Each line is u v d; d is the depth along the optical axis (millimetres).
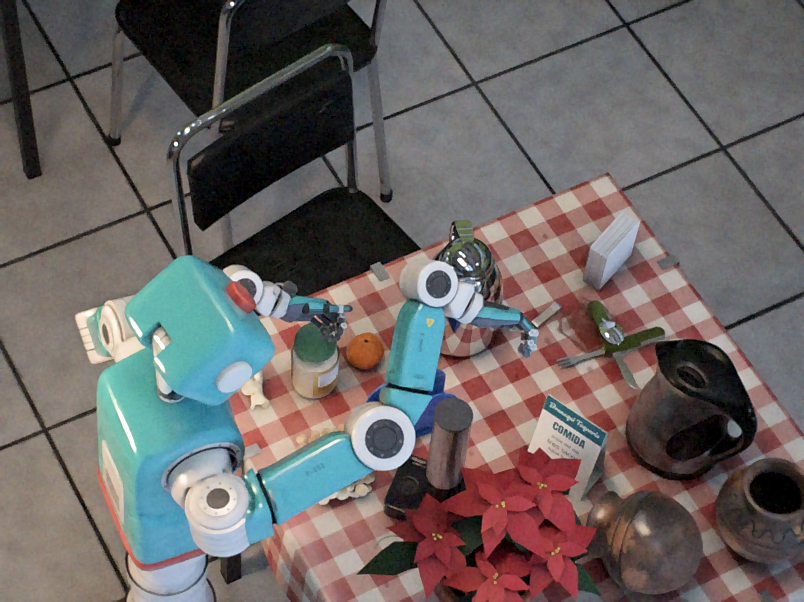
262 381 3117
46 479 3858
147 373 2524
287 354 3159
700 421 2944
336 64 3892
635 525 2860
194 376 2367
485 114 4430
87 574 3750
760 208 4324
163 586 2840
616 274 3281
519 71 4506
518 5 4618
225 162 3371
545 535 2733
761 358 4106
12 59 3942
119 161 4300
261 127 3385
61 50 4465
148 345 2429
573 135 4410
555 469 2777
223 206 3440
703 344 2955
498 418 3114
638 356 3193
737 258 4246
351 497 3021
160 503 2560
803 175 4382
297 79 3862
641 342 3199
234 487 2467
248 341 2374
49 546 3778
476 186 4316
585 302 3247
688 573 2887
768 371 4089
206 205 3399
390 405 2505
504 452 3080
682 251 4248
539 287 3258
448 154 4361
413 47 4529
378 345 3127
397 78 4475
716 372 2917
